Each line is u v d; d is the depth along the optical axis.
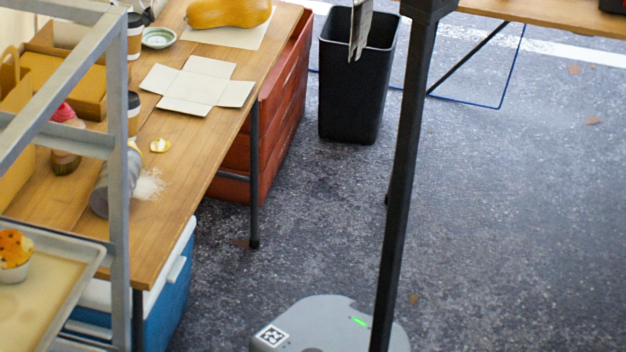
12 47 2.243
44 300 1.717
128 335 1.922
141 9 3.053
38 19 3.221
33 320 1.676
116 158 1.749
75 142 1.745
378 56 3.773
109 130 1.730
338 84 3.858
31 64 2.768
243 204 3.620
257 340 2.871
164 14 3.104
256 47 2.979
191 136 2.608
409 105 2.428
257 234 3.420
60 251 1.818
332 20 4.023
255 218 3.384
